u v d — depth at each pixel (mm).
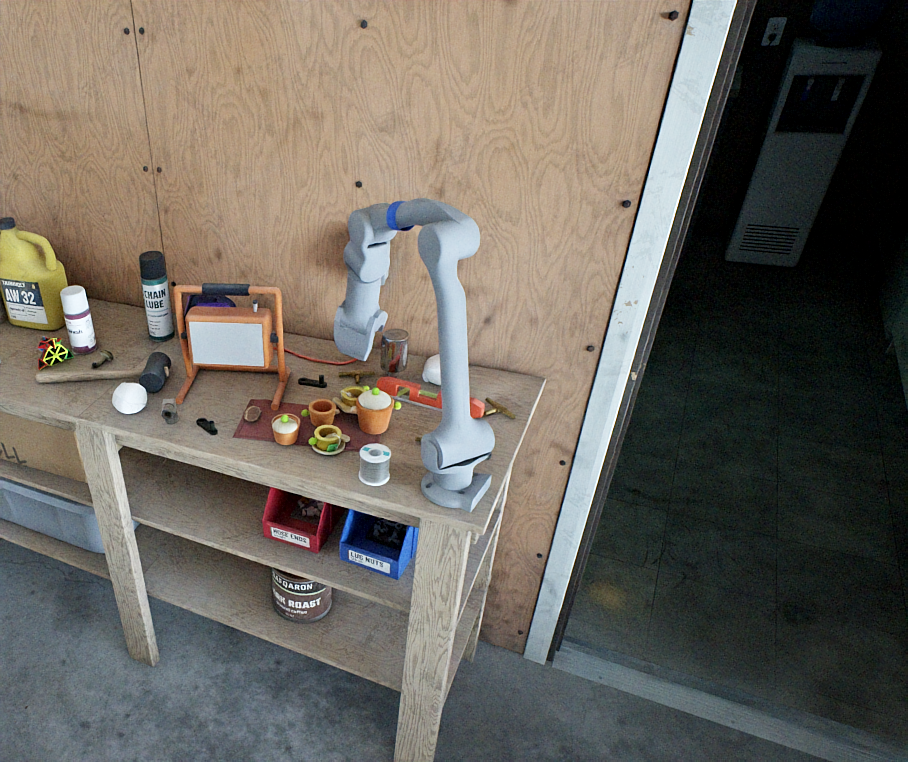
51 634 2427
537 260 1525
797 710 1957
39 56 1851
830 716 1934
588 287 1505
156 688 2221
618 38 1257
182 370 1835
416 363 1747
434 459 1305
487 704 2065
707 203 4107
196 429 1632
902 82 3462
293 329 1928
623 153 1346
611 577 2366
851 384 3007
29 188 2113
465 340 1237
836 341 3254
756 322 3441
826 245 3943
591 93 1319
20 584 2620
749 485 2621
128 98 1791
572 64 1309
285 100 1602
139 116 1804
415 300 1711
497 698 2076
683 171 1312
